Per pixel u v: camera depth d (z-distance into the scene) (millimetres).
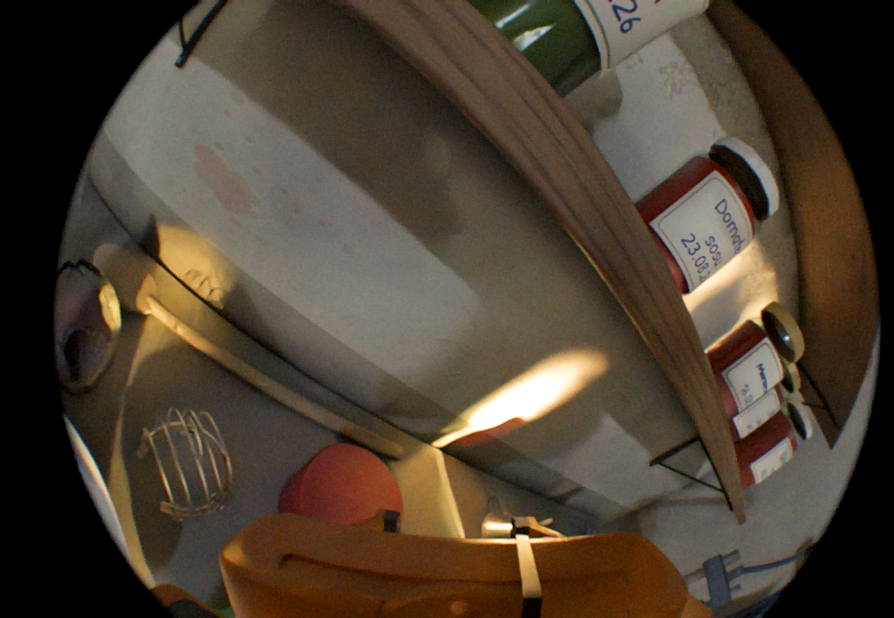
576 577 103
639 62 227
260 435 349
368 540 125
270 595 67
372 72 240
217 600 173
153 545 153
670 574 90
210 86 216
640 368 480
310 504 270
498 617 76
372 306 397
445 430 560
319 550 108
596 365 471
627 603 78
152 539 158
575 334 432
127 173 245
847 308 228
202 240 327
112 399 200
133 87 159
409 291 386
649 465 685
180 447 254
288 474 348
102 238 244
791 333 199
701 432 168
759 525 556
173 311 328
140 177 256
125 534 124
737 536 596
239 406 348
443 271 371
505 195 319
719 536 645
